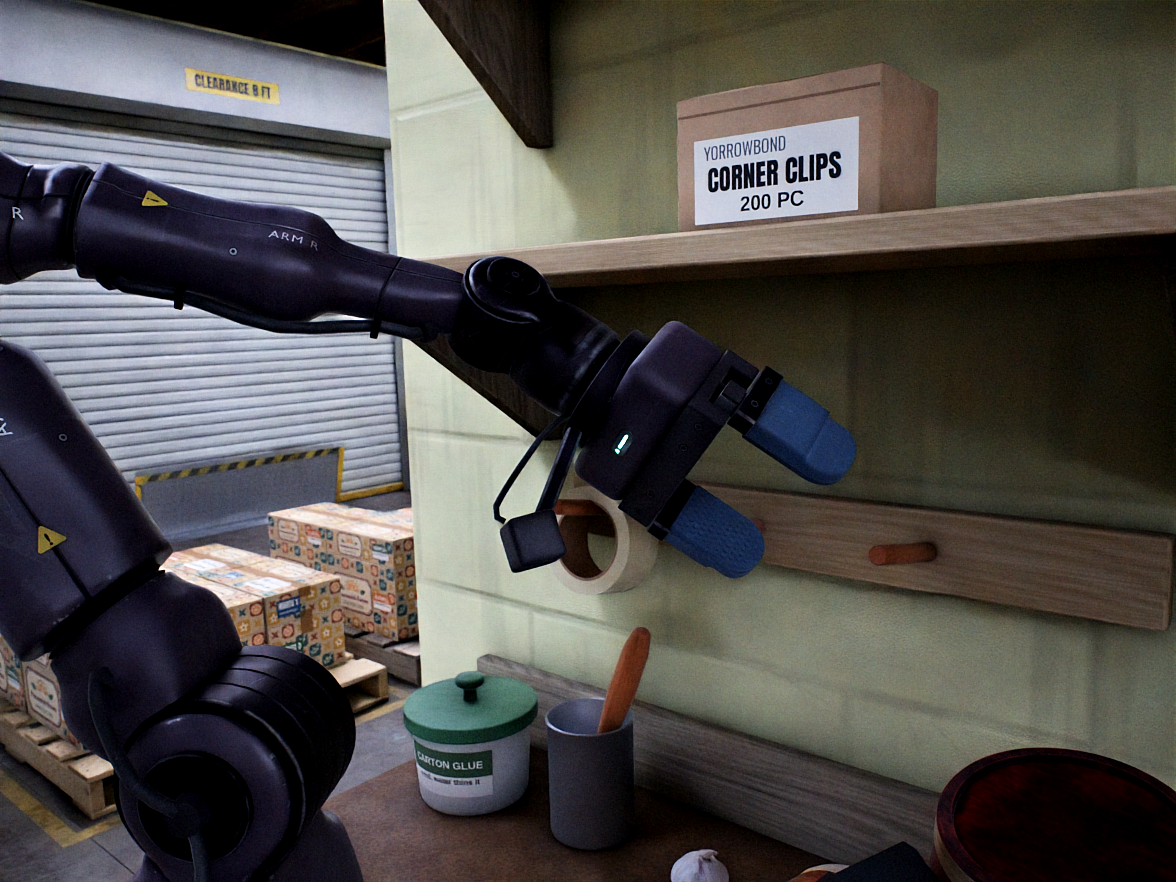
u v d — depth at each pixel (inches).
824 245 20.84
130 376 227.59
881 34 30.01
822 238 20.85
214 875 15.03
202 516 238.77
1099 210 17.24
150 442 232.15
